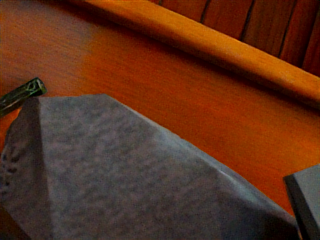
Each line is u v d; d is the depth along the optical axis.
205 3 1.329
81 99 0.089
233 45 0.362
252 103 0.400
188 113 0.386
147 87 0.377
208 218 0.083
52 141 0.084
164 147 0.089
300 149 0.411
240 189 0.091
